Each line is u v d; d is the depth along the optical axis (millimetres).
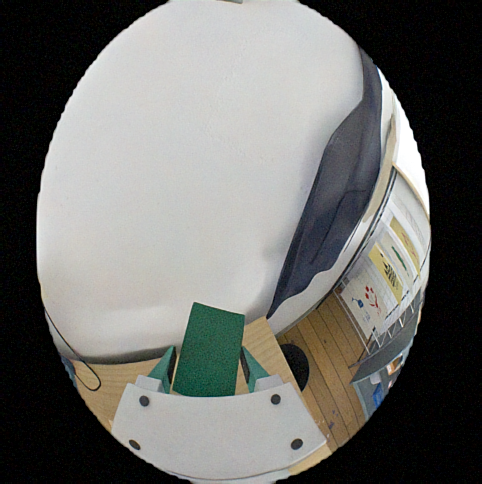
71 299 100
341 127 111
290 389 61
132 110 64
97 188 76
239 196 145
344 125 110
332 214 206
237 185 136
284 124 117
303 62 80
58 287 78
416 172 258
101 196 81
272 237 209
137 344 231
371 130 143
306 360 633
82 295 110
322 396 635
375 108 112
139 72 50
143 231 118
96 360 217
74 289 99
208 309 137
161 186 105
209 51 61
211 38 55
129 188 92
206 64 67
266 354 279
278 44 67
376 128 157
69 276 88
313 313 1102
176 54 54
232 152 115
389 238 590
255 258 220
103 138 61
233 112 96
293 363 749
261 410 50
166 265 152
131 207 101
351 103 121
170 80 65
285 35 61
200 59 63
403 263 440
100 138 60
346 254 630
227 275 213
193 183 117
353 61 72
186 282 183
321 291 822
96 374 147
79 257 90
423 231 266
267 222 185
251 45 65
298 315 887
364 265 973
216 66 70
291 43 66
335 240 340
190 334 121
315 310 1119
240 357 124
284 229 211
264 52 71
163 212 118
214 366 106
